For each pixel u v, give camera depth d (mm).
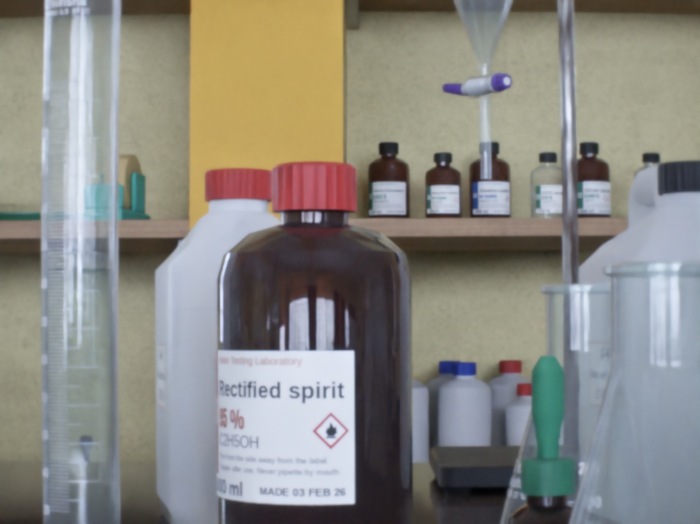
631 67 3124
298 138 2569
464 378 2853
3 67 3136
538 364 634
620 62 3125
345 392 759
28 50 3137
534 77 3125
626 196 3112
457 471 1150
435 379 2975
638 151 3116
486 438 2832
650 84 3122
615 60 3125
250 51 2576
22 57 3137
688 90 3121
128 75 3133
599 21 3129
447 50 3129
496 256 3109
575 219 1175
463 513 1044
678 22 3127
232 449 775
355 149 3122
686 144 3116
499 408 2943
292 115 2571
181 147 3125
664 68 3123
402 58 3129
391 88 3126
